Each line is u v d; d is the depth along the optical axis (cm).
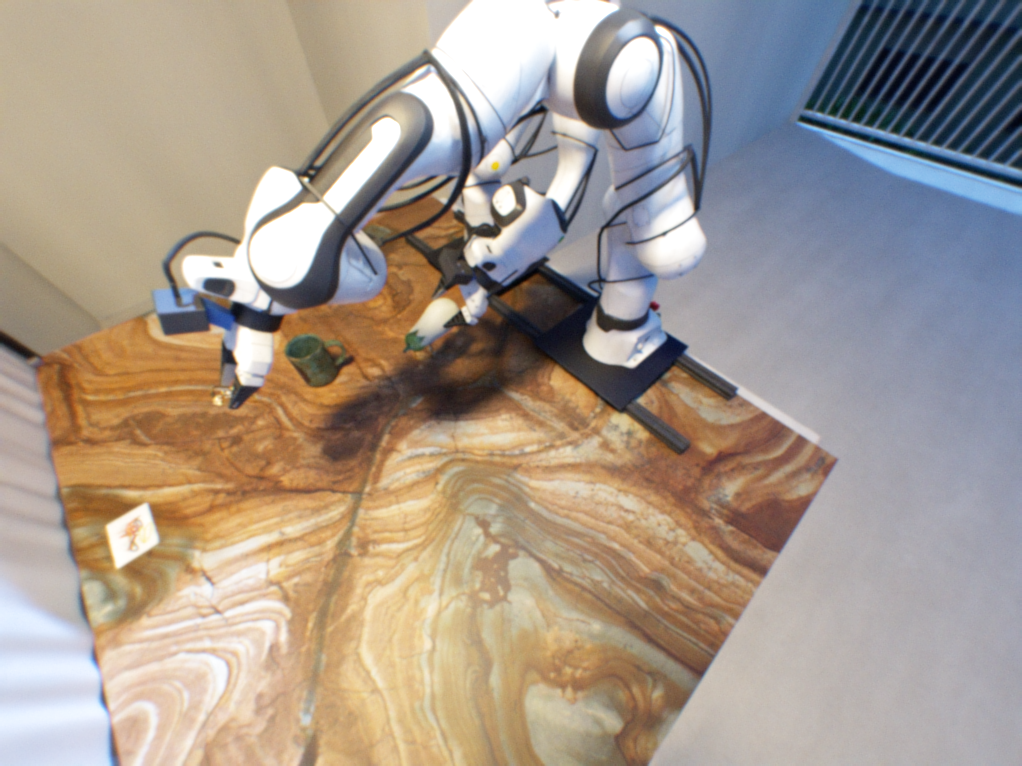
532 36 37.7
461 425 88.2
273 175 44.3
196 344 103.1
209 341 103.8
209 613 65.9
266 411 90.4
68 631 60.8
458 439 86.1
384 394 93.4
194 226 219.0
